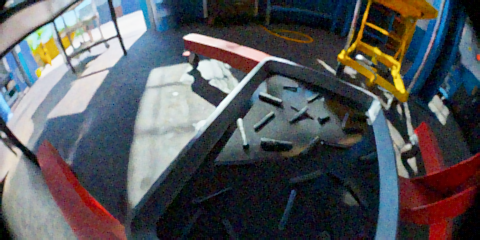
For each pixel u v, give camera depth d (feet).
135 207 0.370
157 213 0.433
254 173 0.578
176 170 0.506
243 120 0.783
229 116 0.769
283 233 0.401
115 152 1.254
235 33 4.022
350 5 4.097
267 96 0.878
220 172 0.581
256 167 0.597
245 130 0.706
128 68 2.665
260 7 5.213
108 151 1.252
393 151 0.481
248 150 0.656
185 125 1.541
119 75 2.474
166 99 1.853
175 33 4.420
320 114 0.813
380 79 1.594
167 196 0.476
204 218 0.448
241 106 0.850
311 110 0.837
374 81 1.646
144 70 2.510
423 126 0.747
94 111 1.711
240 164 0.607
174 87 2.043
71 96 2.094
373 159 0.568
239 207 0.480
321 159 0.606
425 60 0.750
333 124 0.756
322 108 0.851
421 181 0.358
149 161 1.222
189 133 1.466
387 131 0.582
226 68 2.406
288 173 0.571
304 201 0.480
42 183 0.695
